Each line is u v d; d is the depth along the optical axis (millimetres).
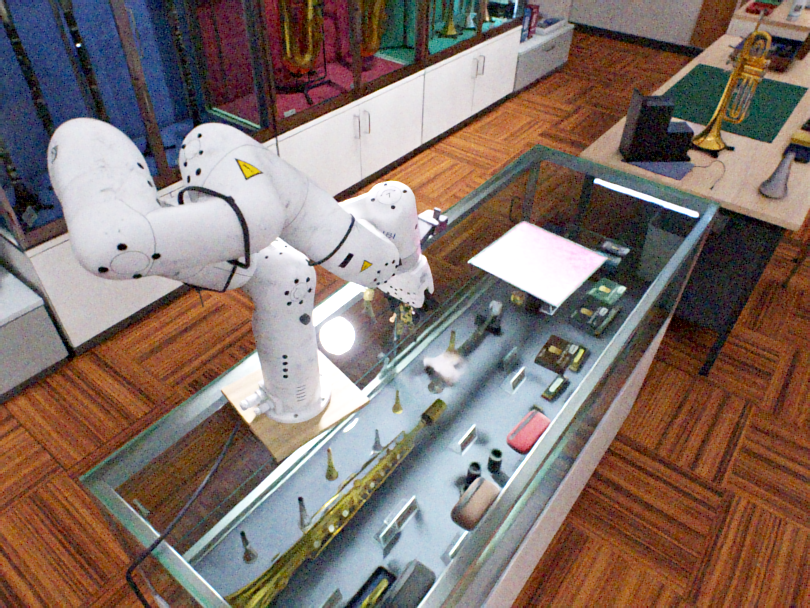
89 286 2242
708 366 2327
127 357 2385
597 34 5689
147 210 519
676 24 5234
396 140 3451
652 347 1726
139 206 521
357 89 2985
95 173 526
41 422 2135
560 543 1824
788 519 1898
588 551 1806
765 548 1823
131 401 2215
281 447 934
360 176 3319
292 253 807
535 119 4210
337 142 3038
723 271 2496
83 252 509
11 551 1774
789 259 2977
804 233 3159
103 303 2323
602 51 5364
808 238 2861
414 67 3289
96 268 522
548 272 1307
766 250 1959
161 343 2449
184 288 2690
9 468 1989
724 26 5011
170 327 2522
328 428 969
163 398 2229
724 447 2105
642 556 1797
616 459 2059
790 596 1714
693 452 2087
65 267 2131
